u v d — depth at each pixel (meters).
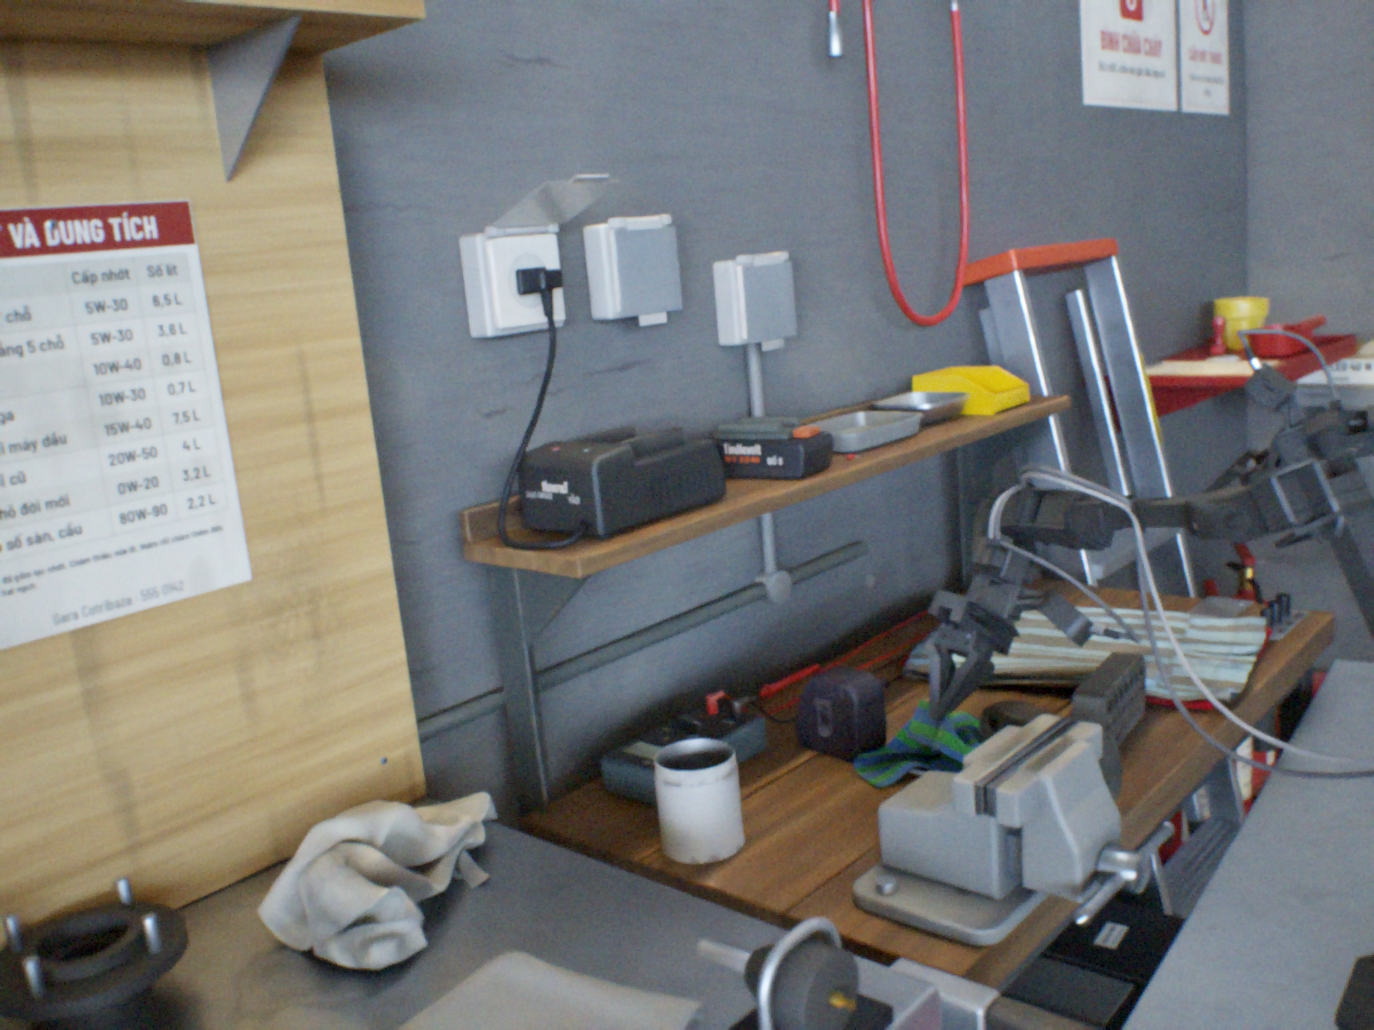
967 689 1.203
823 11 1.554
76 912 0.885
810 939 0.720
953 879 0.956
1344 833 1.176
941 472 1.844
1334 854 1.140
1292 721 1.587
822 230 1.584
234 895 0.976
